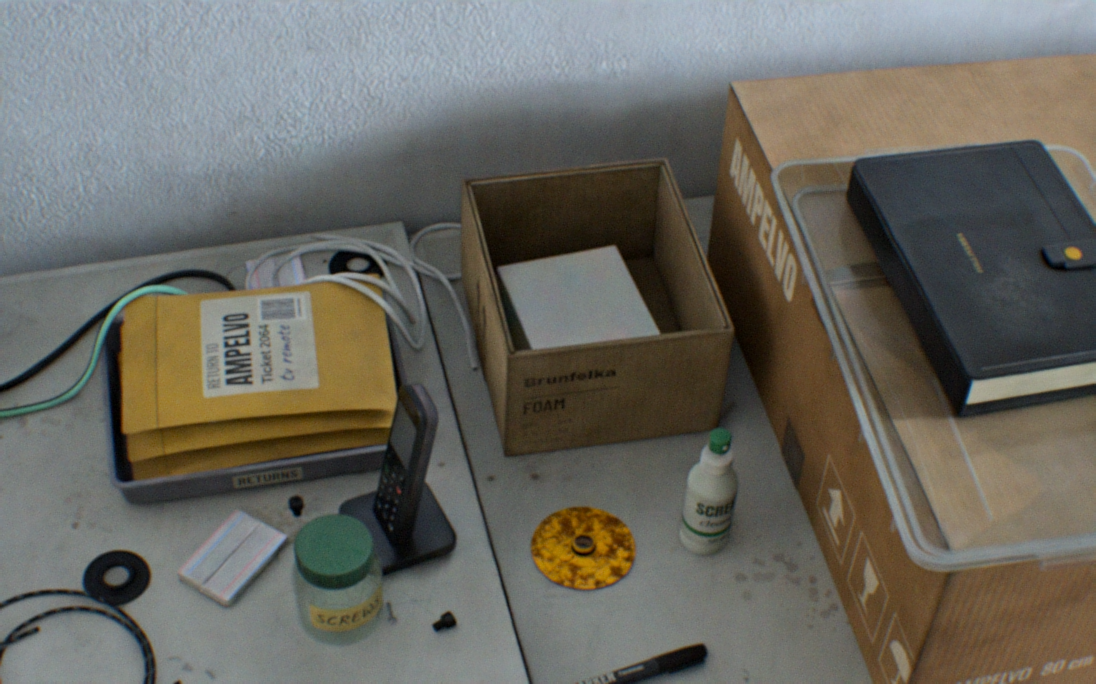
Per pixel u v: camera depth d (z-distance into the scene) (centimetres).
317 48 155.2
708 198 177.2
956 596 118.5
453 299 164.1
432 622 135.5
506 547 143.7
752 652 136.6
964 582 117.4
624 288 158.8
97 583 136.3
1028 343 123.3
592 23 160.5
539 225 162.9
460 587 138.1
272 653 132.7
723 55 167.0
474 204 155.5
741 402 156.5
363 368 144.7
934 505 118.3
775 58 168.7
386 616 135.8
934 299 126.4
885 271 134.2
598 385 146.2
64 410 150.5
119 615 134.7
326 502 144.0
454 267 168.4
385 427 147.9
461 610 136.5
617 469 150.3
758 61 168.5
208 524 141.8
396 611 136.2
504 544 143.9
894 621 127.9
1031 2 170.8
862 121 150.1
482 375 158.0
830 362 135.6
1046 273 128.8
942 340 124.6
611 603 139.8
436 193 171.3
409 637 134.4
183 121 157.4
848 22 167.4
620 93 167.5
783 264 144.6
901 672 127.3
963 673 127.0
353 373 144.1
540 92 165.1
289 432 143.4
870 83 154.3
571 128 169.3
